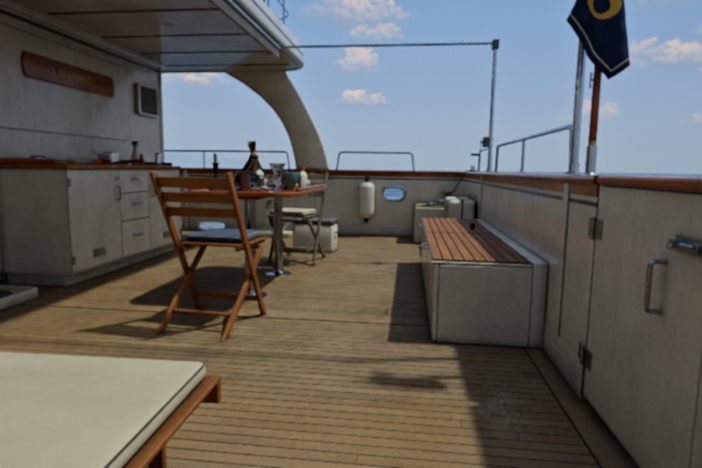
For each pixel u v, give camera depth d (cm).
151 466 140.9
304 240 515.5
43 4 367.7
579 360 193.3
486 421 172.9
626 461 149.8
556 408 183.1
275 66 580.4
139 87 522.9
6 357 132.5
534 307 243.2
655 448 134.4
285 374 210.0
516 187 317.4
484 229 373.9
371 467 145.3
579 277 197.2
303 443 157.5
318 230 454.7
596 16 188.6
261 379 204.8
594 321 180.2
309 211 443.1
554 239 232.2
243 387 197.1
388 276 405.6
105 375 121.9
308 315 294.4
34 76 380.0
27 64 372.7
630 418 149.6
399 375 210.6
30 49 377.3
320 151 645.1
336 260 473.5
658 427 133.1
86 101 444.1
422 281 389.1
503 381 206.0
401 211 645.1
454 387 199.7
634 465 147.8
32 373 122.5
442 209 576.9
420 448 155.6
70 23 415.0
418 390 196.5
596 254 180.2
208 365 218.5
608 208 170.7
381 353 235.5
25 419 100.3
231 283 373.7
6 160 346.4
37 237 352.7
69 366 127.1
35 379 119.1
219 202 253.8
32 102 380.9
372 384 201.4
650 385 138.1
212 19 399.3
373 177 644.0
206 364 219.6
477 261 245.0
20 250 355.8
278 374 210.0
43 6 372.3
